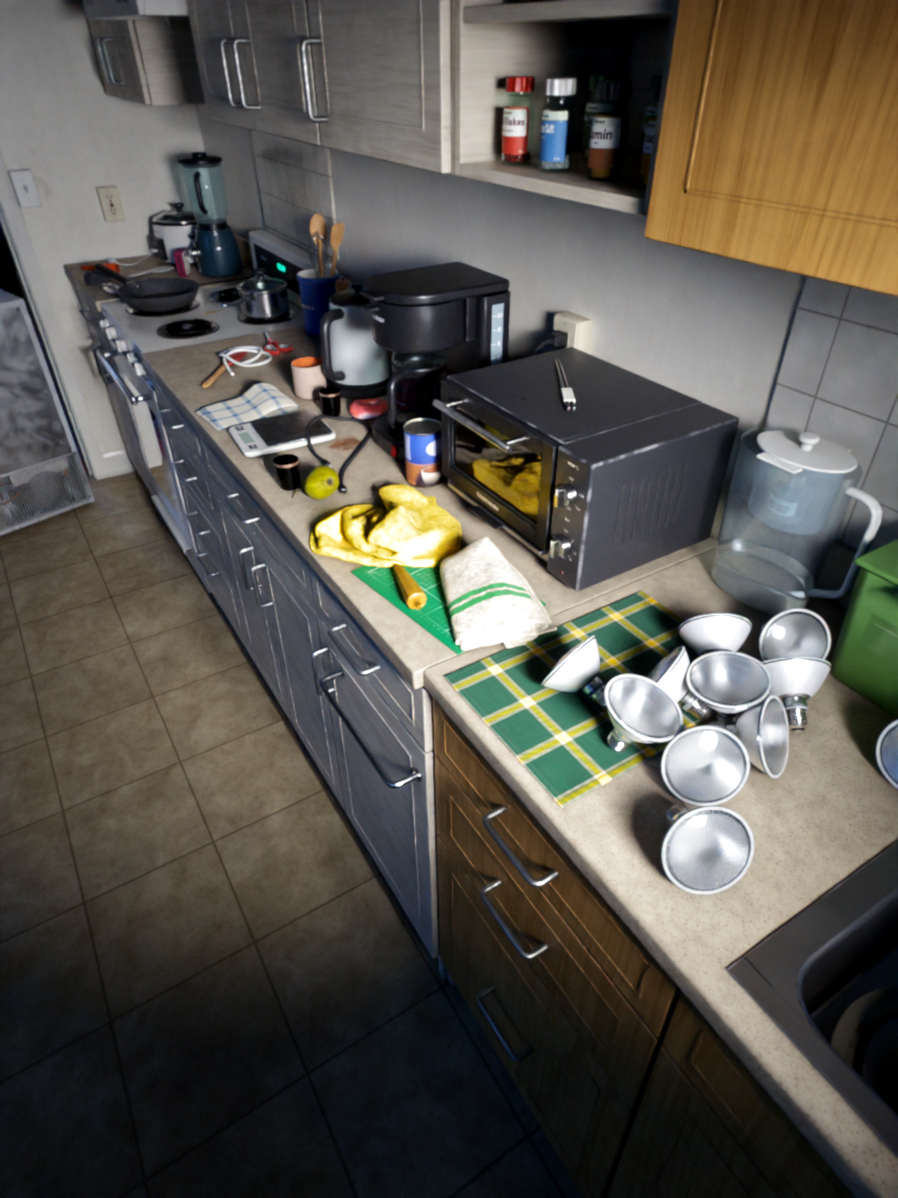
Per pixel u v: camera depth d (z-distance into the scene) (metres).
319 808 1.932
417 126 1.119
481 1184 1.302
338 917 1.691
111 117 2.787
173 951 1.635
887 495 1.013
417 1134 1.360
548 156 0.985
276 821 1.901
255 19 1.470
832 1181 0.618
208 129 2.869
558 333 1.420
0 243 5.373
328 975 1.587
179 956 1.626
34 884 1.772
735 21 0.665
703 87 0.709
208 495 1.980
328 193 2.147
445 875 1.280
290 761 2.060
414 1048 1.472
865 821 0.813
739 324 1.132
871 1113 0.593
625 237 1.269
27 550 2.947
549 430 1.084
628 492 1.062
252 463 1.529
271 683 2.098
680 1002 0.732
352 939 1.649
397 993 1.556
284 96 1.470
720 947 0.702
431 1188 1.298
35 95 2.648
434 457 1.403
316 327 2.179
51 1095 1.422
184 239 2.825
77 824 1.905
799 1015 0.651
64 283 2.973
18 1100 1.417
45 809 1.944
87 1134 1.371
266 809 1.932
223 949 1.636
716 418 1.109
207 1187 1.305
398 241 1.920
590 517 1.046
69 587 2.742
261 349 2.061
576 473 1.027
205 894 1.742
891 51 0.573
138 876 1.783
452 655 1.040
